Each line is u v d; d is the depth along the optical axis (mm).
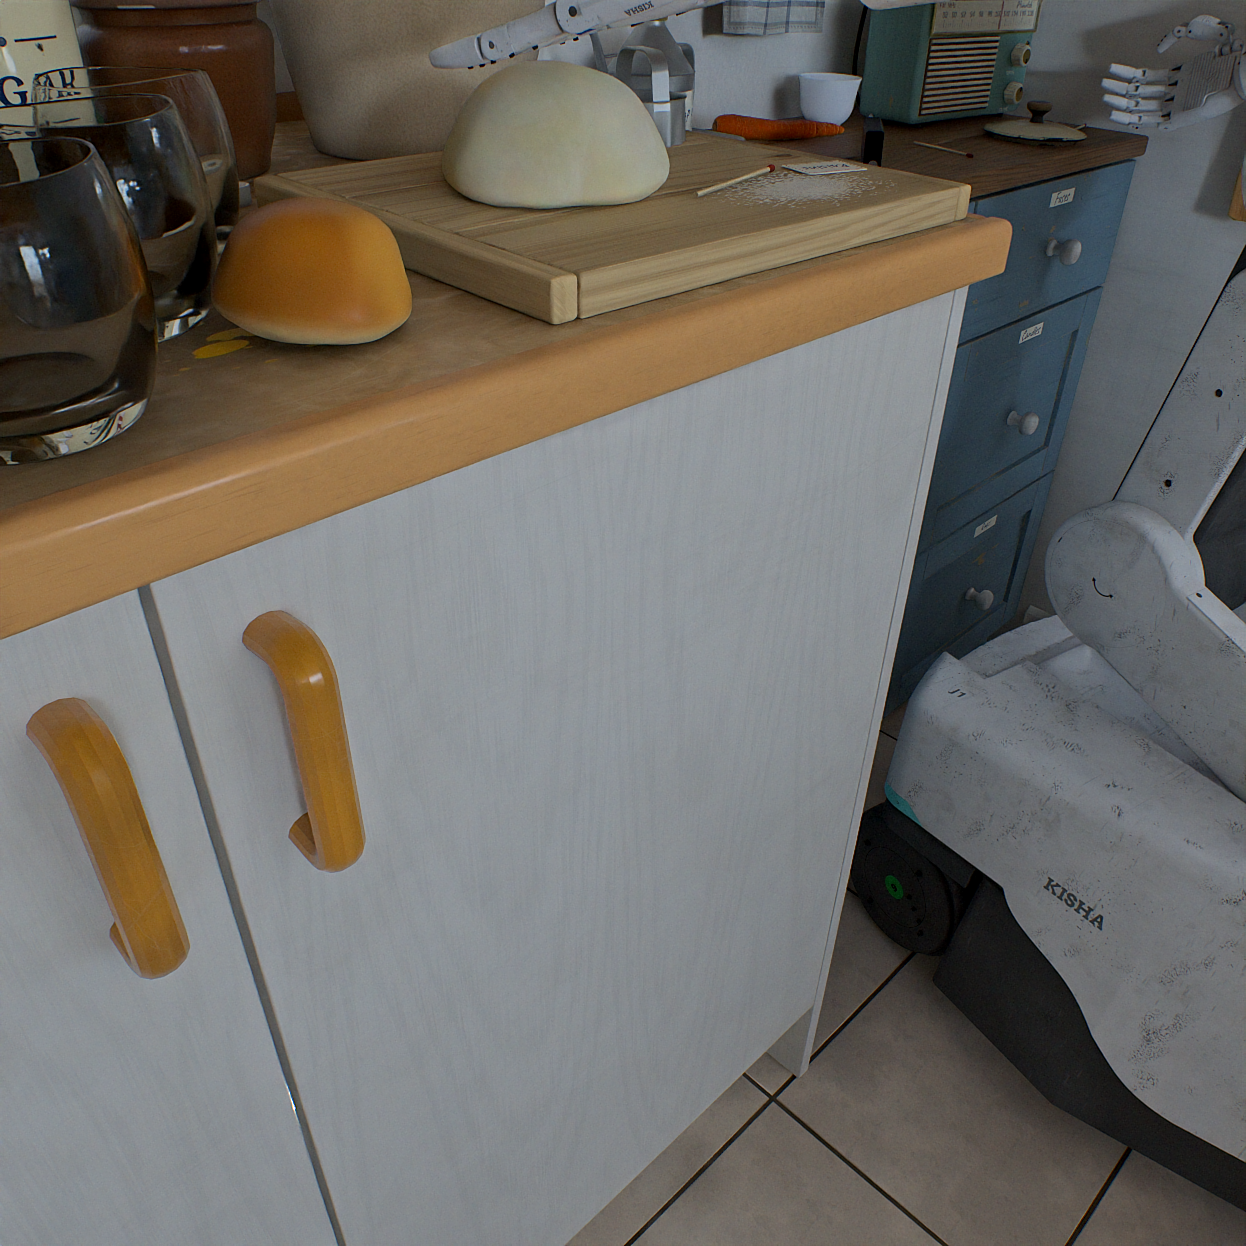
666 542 529
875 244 553
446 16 658
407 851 486
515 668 486
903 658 1451
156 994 412
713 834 709
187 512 314
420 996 543
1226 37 1146
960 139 1236
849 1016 1186
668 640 568
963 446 1320
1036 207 1175
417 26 656
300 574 377
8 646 311
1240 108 1238
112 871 332
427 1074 580
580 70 510
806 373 555
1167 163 1321
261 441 329
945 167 1068
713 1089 931
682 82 1013
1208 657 954
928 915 1182
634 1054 772
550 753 535
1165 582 971
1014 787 1004
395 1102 569
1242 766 953
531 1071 667
